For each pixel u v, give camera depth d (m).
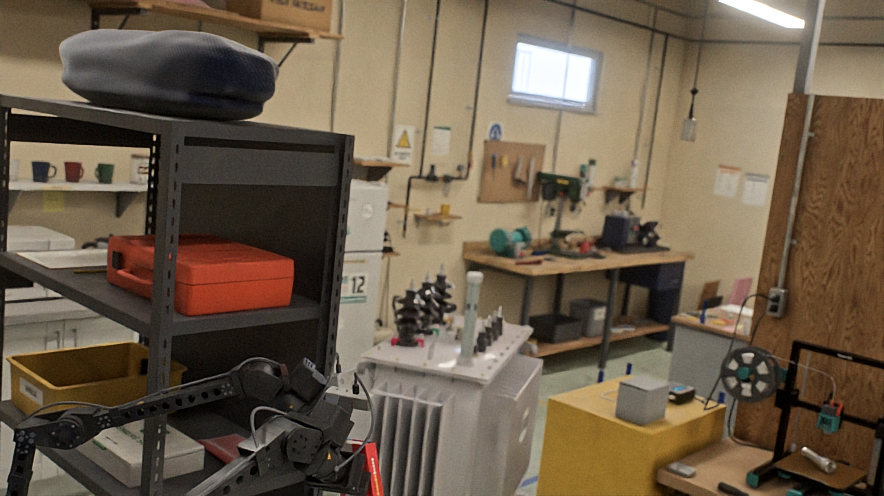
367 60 5.440
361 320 4.921
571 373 6.810
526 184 6.818
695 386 5.527
